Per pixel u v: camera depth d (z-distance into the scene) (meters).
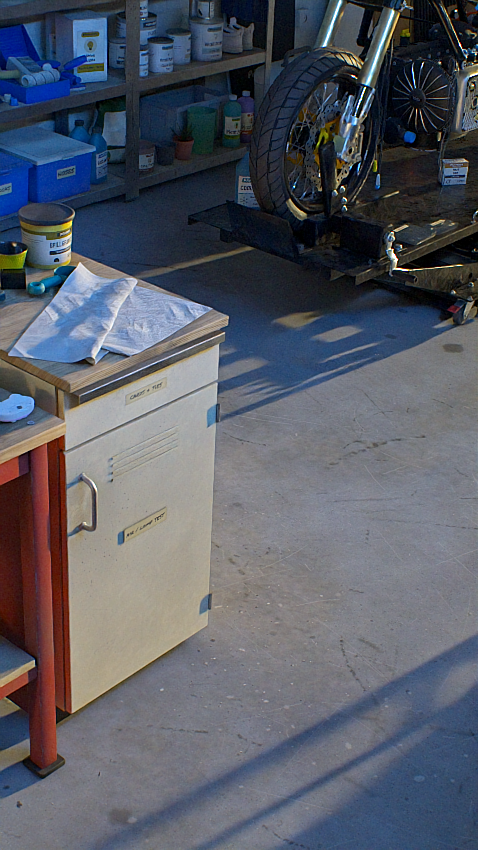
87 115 5.874
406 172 4.928
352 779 2.637
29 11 4.843
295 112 3.968
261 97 6.180
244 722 2.771
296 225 4.192
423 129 4.385
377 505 3.553
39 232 2.658
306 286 4.881
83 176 5.385
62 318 2.488
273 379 4.193
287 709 2.813
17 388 2.372
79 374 2.288
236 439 3.839
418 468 3.738
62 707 2.659
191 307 2.560
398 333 4.546
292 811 2.554
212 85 6.437
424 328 4.593
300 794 2.595
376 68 4.077
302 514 3.497
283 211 4.110
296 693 2.860
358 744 2.728
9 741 2.690
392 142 4.446
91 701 2.808
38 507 2.312
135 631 2.716
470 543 3.410
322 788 2.612
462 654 3.004
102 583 2.569
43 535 2.350
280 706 2.821
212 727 2.754
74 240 5.191
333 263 4.081
